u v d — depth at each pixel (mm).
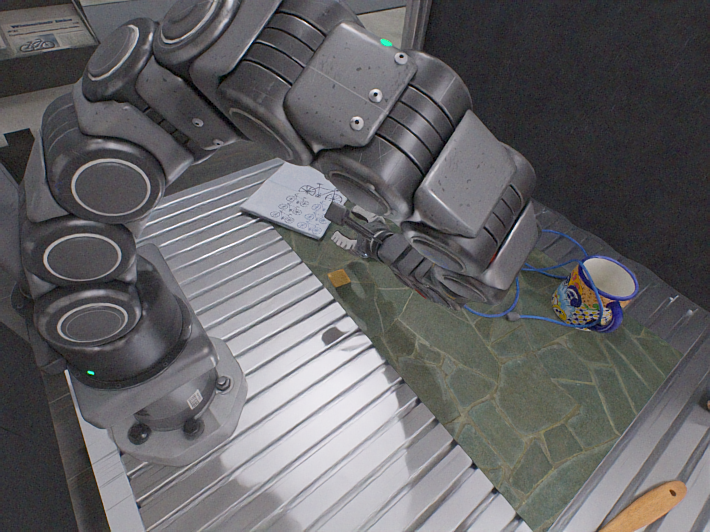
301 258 681
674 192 622
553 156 759
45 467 1020
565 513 458
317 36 157
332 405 526
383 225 528
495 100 804
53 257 227
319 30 159
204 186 797
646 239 691
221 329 579
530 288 668
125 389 329
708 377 590
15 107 1691
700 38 520
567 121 709
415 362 562
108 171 210
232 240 701
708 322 645
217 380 470
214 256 673
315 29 157
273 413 514
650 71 582
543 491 461
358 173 153
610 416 527
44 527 889
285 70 155
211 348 364
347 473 461
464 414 516
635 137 632
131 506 429
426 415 513
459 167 163
